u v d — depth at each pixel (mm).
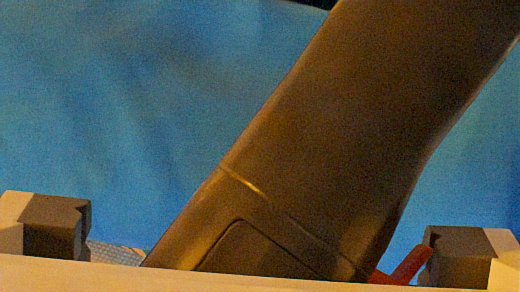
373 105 159
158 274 121
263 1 363
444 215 288
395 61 161
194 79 330
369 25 163
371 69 160
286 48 353
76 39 335
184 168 304
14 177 311
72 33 337
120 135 312
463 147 300
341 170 155
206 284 119
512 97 312
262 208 153
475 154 298
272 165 156
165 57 336
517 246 166
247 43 353
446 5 163
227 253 151
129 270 122
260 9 361
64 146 313
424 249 166
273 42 354
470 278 161
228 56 347
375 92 159
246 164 158
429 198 291
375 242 159
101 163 308
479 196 289
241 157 160
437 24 162
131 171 305
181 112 317
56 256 156
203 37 351
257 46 352
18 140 316
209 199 158
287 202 153
